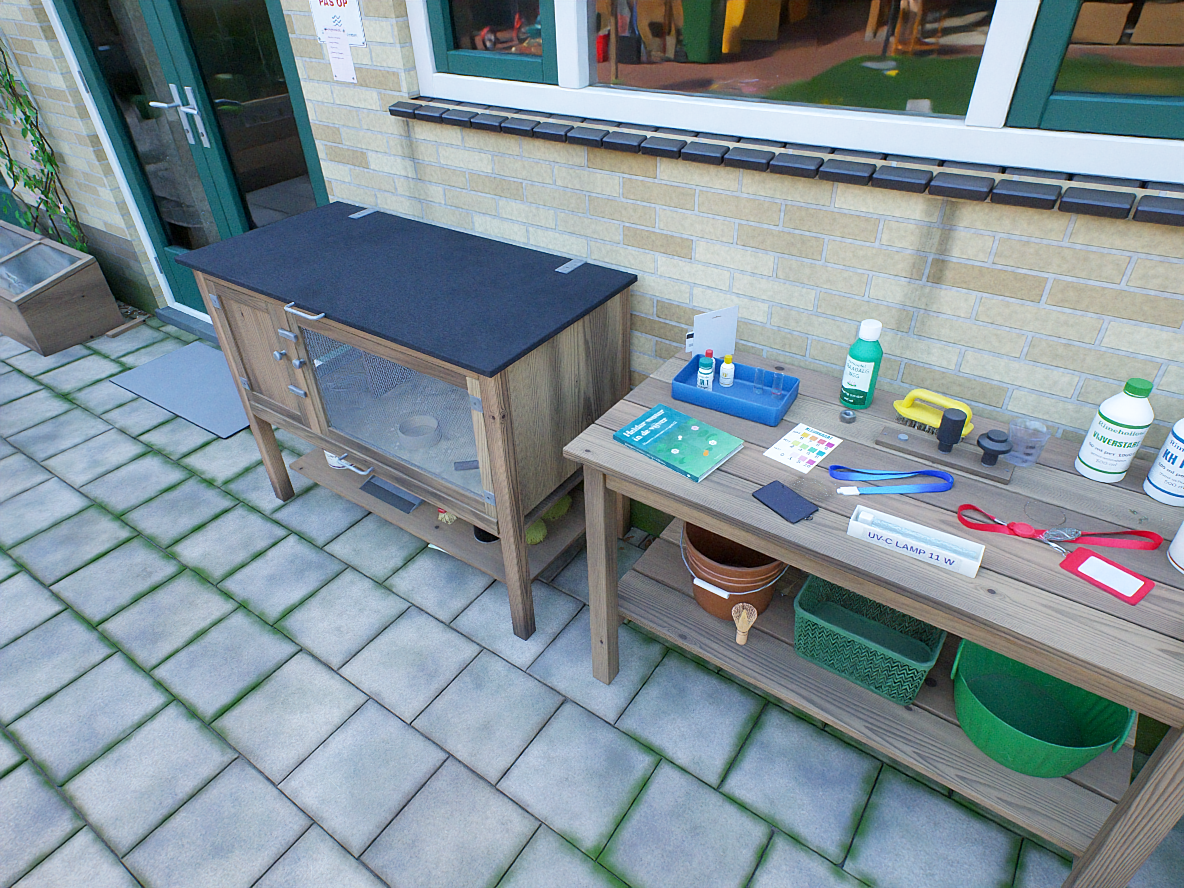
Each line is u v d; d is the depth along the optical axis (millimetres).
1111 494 1420
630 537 2519
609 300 1960
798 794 1786
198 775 1887
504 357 1651
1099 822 1464
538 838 1723
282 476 2701
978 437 1462
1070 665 1189
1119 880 1334
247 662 2163
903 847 1684
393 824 1764
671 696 2012
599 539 1737
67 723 2029
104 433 3167
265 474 2889
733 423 1656
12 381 3551
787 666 1768
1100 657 1126
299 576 2435
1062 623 1178
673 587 1992
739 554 2018
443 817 1771
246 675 2126
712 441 1576
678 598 1951
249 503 2750
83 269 3753
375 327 1795
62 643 2253
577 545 2501
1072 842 1435
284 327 2098
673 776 1830
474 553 2291
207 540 2595
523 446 1844
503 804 1790
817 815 1745
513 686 2056
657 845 1702
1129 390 1362
